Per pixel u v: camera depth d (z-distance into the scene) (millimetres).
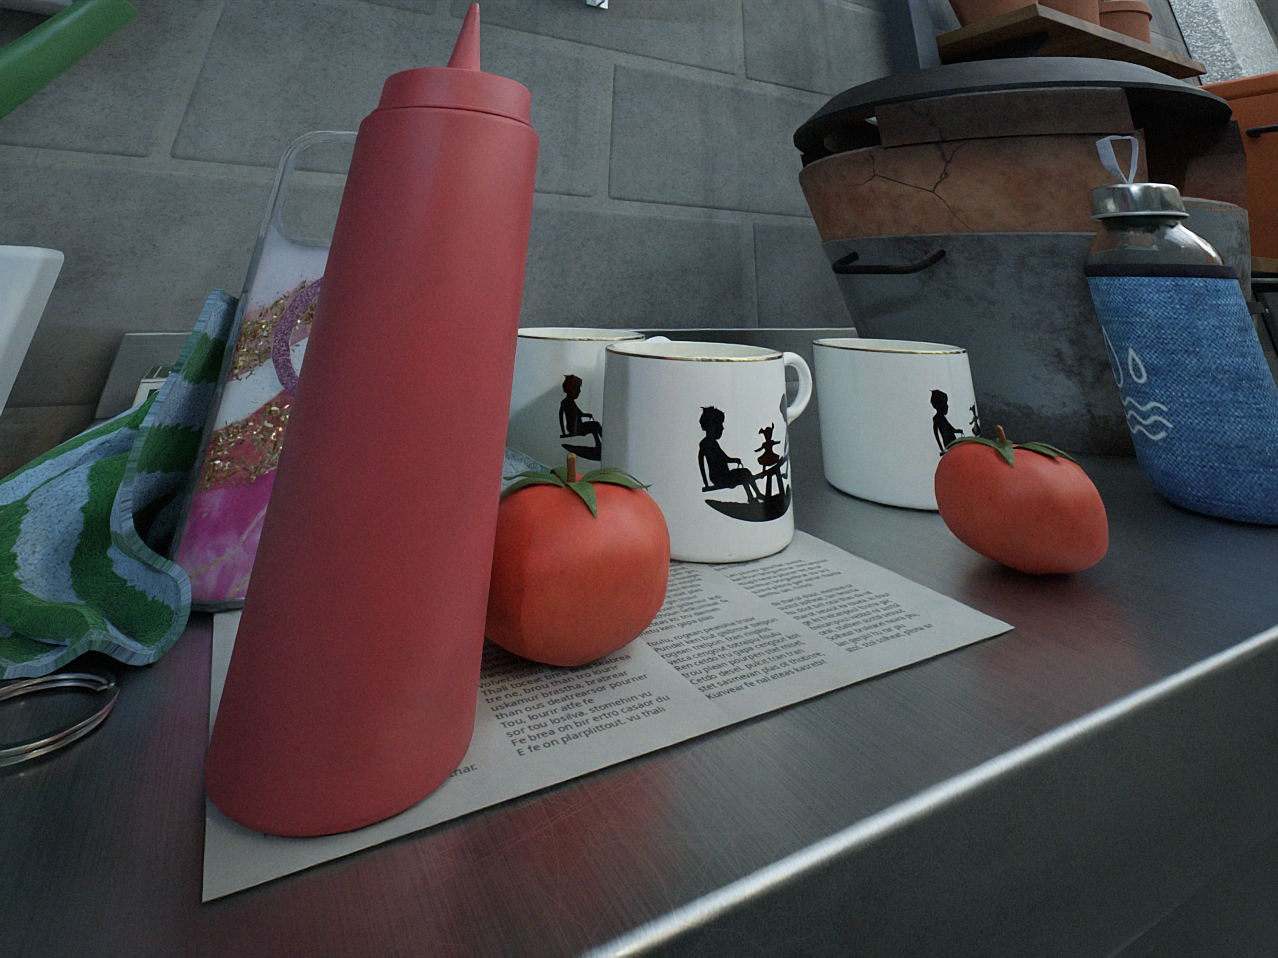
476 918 102
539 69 725
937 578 229
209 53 572
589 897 106
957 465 250
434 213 163
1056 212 447
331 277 163
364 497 136
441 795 125
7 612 167
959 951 121
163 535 205
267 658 126
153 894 105
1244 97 1141
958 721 153
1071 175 448
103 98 522
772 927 108
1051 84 470
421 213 163
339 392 146
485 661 170
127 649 159
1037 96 465
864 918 115
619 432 262
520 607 162
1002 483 235
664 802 126
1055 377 431
